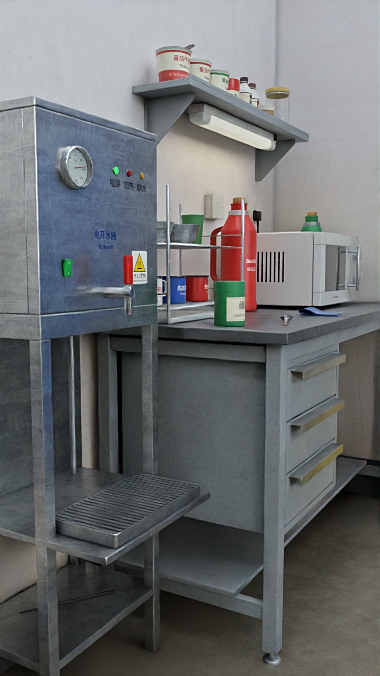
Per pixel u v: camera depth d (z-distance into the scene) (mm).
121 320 1468
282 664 1627
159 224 1741
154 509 1379
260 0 2682
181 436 1744
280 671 1599
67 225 1291
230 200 2546
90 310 1372
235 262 2142
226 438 1675
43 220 1231
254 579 2070
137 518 1331
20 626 1477
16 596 1612
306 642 1722
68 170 1259
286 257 2260
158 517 1379
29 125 1203
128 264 1366
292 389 1632
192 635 1756
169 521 1410
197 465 1728
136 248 1503
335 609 1888
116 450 1843
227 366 1653
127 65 1912
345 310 2216
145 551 1656
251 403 1629
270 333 1508
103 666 1619
